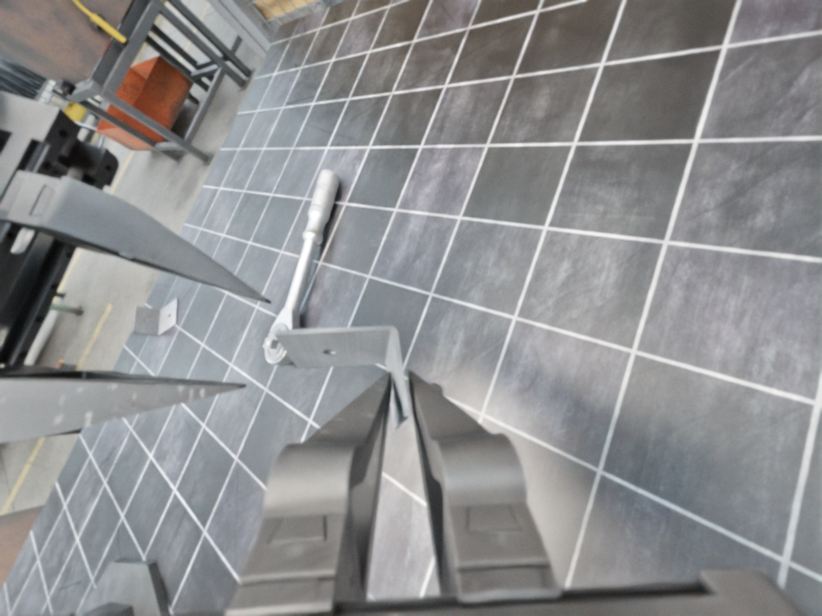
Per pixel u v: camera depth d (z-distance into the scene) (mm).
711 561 181
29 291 134
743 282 209
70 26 1764
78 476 543
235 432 394
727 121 240
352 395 328
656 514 197
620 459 212
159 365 524
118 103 1946
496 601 59
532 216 291
